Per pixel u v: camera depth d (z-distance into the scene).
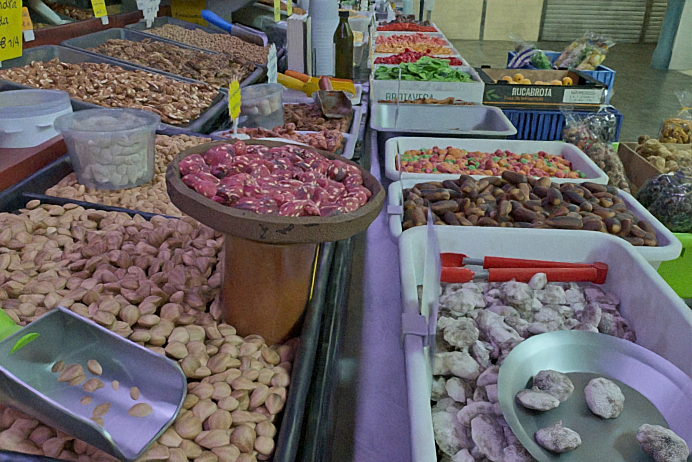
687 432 0.453
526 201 0.839
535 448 0.429
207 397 0.379
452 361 0.535
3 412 0.349
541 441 0.437
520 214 0.804
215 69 1.256
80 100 0.902
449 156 1.141
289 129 0.956
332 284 0.612
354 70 2.010
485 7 10.024
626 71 7.387
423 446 0.390
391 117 1.462
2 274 0.467
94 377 0.374
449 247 0.718
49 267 0.484
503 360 0.552
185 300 0.479
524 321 0.614
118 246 0.538
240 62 1.407
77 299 0.438
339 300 0.622
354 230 0.412
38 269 0.493
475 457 0.470
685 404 0.470
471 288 0.664
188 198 0.395
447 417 0.489
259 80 1.527
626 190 1.194
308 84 1.503
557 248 0.710
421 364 0.470
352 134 1.115
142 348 0.361
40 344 0.365
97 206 0.617
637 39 10.134
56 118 0.777
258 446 0.353
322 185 0.450
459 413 0.489
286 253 0.447
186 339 0.427
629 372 0.506
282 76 1.527
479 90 1.652
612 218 0.791
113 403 0.359
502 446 0.458
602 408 0.468
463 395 0.512
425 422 0.411
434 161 1.133
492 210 0.828
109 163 0.660
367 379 0.640
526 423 0.458
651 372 0.499
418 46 2.254
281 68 1.759
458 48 9.162
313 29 1.868
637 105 5.568
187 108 0.997
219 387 0.385
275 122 1.157
